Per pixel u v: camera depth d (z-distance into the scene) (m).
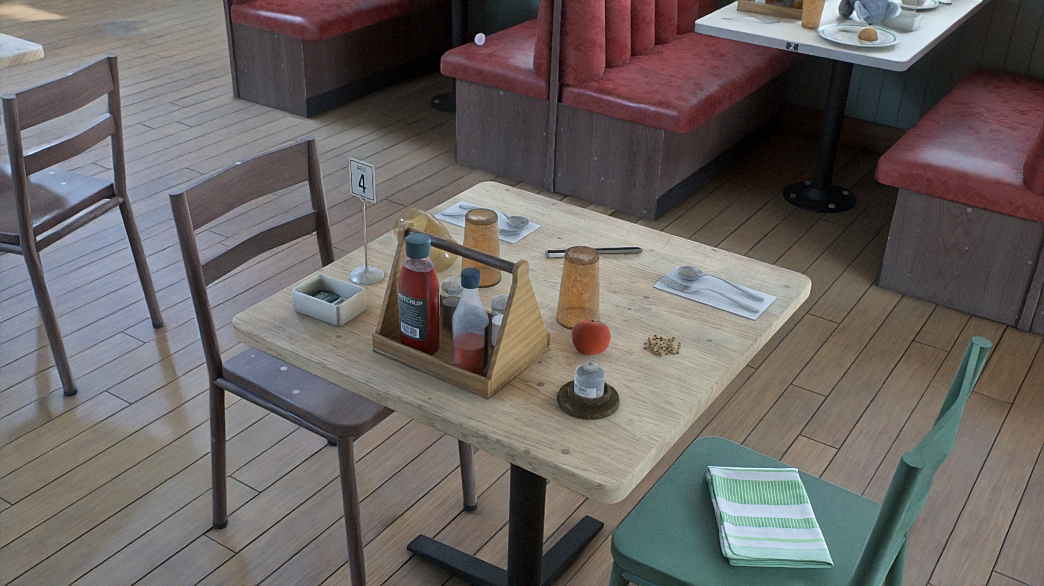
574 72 3.870
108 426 2.756
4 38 3.135
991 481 2.667
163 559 2.346
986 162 3.297
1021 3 4.059
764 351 3.166
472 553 2.389
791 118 4.749
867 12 3.469
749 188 4.220
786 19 3.588
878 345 3.215
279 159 2.254
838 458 2.729
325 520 2.469
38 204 2.834
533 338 1.677
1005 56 4.165
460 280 1.738
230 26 4.787
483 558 2.376
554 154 4.060
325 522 2.463
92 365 2.998
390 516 2.488
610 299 1.893
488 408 1.594
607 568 2.361
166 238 3.692
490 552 2.393
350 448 2.057
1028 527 2.523
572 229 2.136
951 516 2.548
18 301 3.292
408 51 5.211
